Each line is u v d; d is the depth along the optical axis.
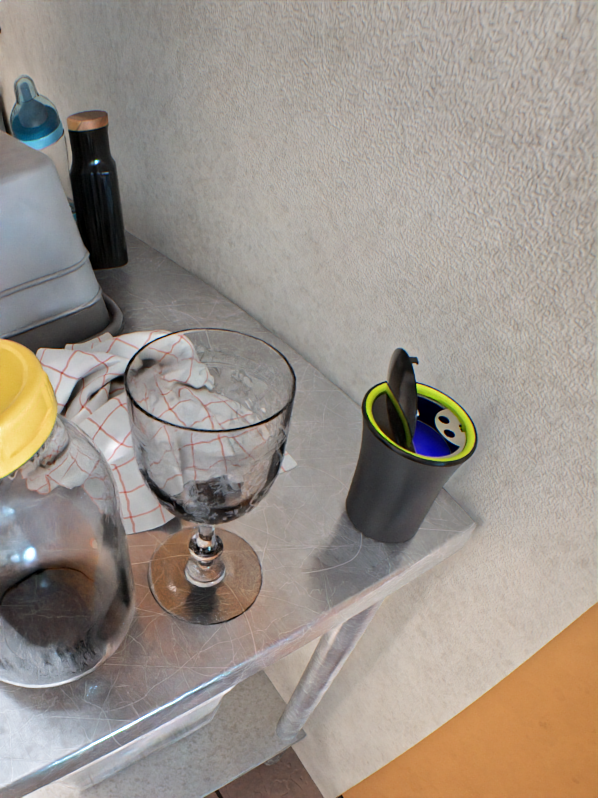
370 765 0.760
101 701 0.322
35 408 0.182
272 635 0.332
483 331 0.280
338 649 0.551
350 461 0.393
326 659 0.582
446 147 0.239
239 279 0.491
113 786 0.863
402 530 0.340
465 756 0.520
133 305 0.515
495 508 0.347
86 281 0.441
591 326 0.221
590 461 0.256
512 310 0.255
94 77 0.492
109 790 0.861
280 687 0.987
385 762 0.708
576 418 0.252
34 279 0.414
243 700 0.912
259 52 0.307
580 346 0.231
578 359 0.235
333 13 0.257
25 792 0.324
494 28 0.205
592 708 0.329
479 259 0.256
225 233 0.464
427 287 0.301
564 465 0.274
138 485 0.390
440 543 0.353
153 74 0.410
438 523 0.361
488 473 0.338
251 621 0.338
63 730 0.315
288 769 1.063
